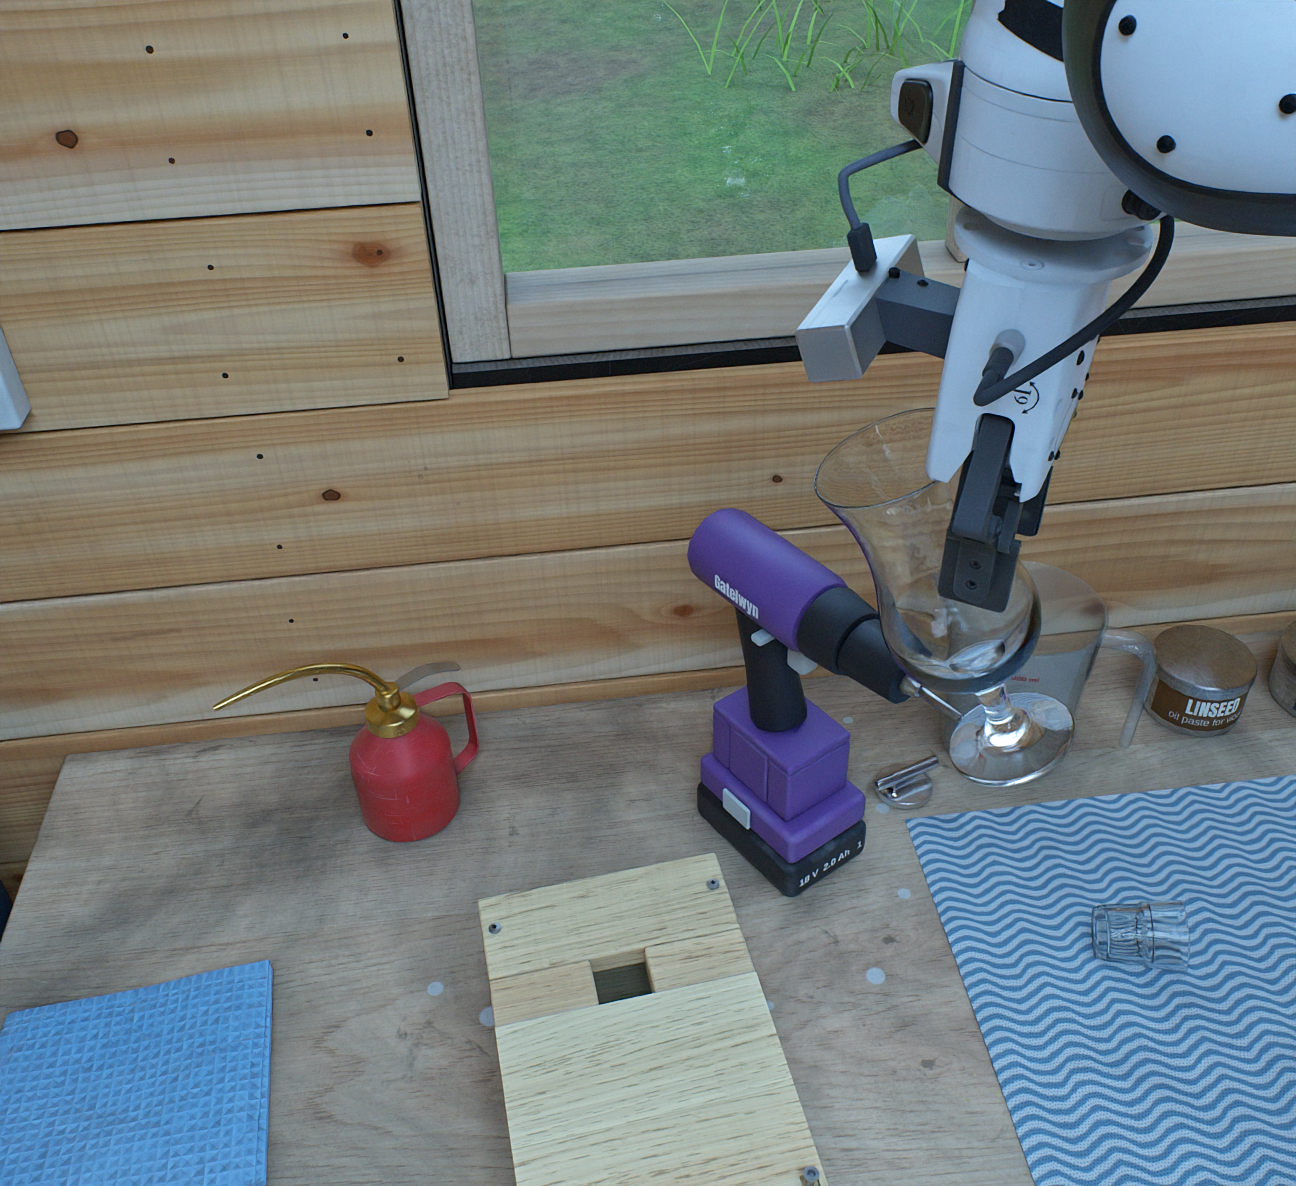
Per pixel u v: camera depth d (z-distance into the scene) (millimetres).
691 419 965
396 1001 884
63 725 1073
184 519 964
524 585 1043
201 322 871
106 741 1089
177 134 795
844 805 931
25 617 1002
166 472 938
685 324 948
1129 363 982
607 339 947
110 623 1016
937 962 897
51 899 963
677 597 1070
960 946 905
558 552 1031
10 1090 826
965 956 898
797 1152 640
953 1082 825
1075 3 330
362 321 885
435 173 857
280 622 1036
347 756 1074
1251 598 1151
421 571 1022
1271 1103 806
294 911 947
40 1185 771
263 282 859
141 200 817
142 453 926
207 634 1034
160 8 750
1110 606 1136
